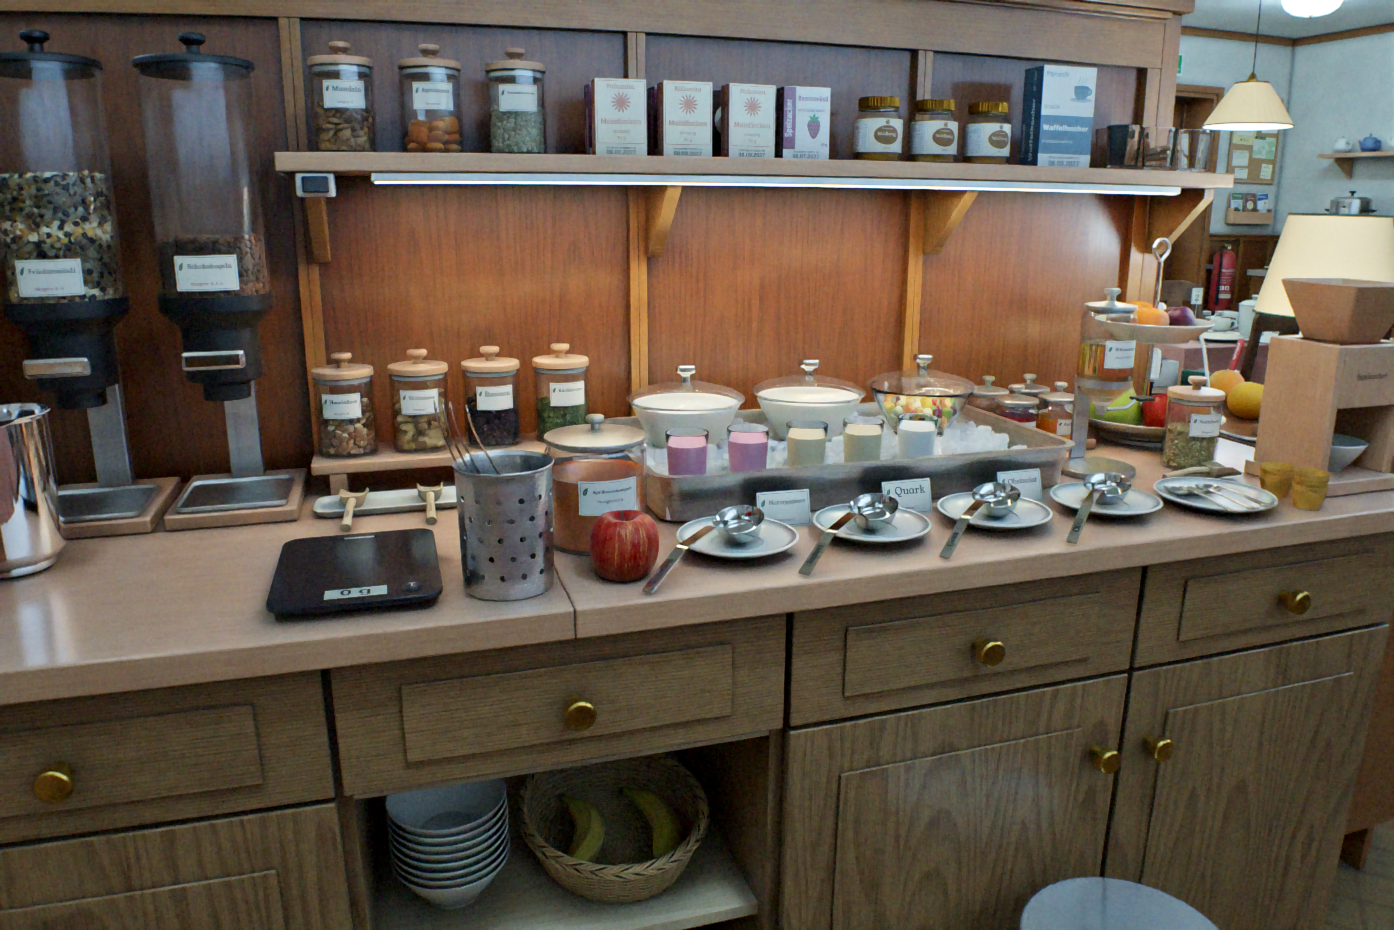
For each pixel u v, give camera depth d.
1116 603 1.228
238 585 1.034
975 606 1.161
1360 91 6.316
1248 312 4.070
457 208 1.461
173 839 0.938
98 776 0.897
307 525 1.234
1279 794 1.414
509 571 0.991
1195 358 3.742
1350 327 1.342
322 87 1.238
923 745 1.189
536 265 1.517
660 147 1.376
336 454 1.360
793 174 1.403
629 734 1.062
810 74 1.573
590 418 1.138
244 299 1.192
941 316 1.752
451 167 1.262
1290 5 5.288
